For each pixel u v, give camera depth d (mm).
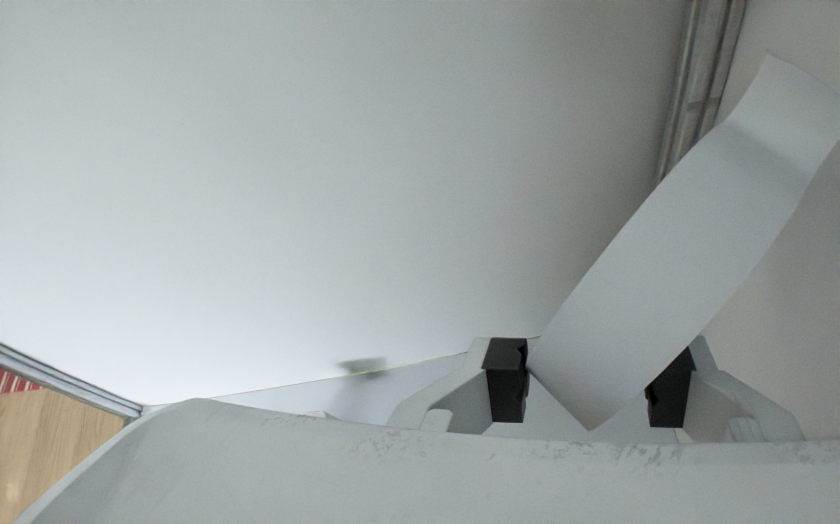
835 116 73
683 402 94
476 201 282
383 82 202
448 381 104
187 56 175
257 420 87
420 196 272
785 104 80
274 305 362
